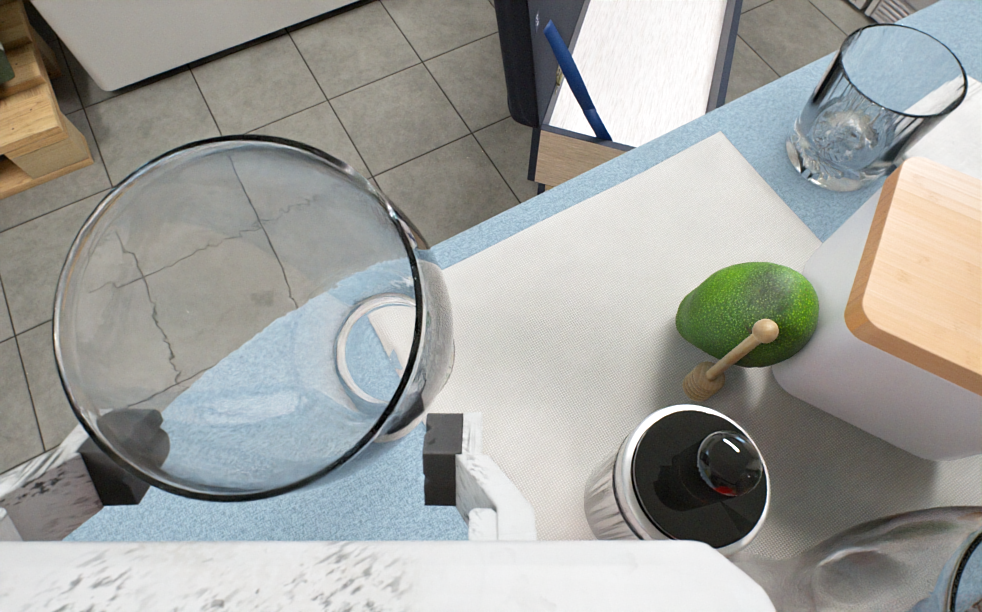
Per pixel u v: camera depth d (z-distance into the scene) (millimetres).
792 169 470
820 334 330
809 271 405
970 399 298
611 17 1304
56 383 1278
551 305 413
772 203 453
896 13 1715
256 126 1582
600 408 384
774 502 362
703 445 222
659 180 459
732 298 330
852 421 372
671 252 434
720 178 462
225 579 97
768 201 454
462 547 105
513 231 440
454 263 427
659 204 450
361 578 98
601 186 459
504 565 101
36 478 126
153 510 353
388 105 1623
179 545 104
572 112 1188
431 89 1651
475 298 413
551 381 391
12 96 1449
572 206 447
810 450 376
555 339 403
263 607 93
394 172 1530
